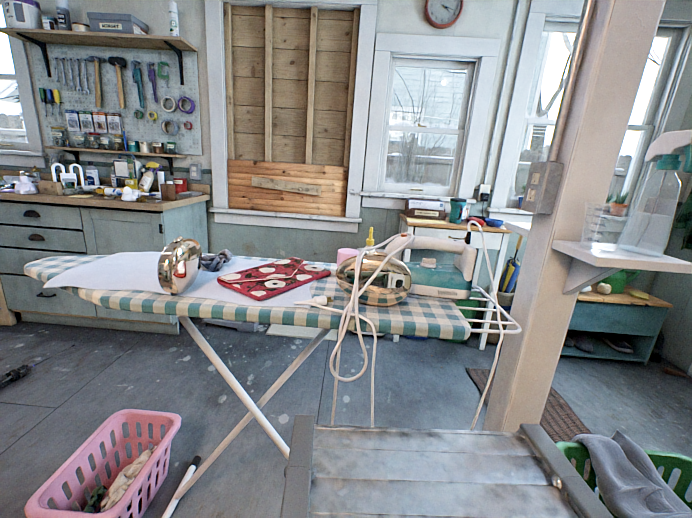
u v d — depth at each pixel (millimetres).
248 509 1117
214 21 2080
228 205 2431
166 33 2133
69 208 1882
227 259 907
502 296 2205
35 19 2025
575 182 684
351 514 409
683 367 2139
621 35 607
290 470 441
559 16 1982
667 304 2023
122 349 1962
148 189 2218
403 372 1922
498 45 2023
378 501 426
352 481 451
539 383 824
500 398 887
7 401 1512
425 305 742
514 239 2374
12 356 1831
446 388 1806
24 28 1963
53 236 1937
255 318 663
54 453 1273
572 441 1185
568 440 1496
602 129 653
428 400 1702
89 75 2212
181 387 1677
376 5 2003
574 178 682
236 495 1161
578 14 1955
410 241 746
